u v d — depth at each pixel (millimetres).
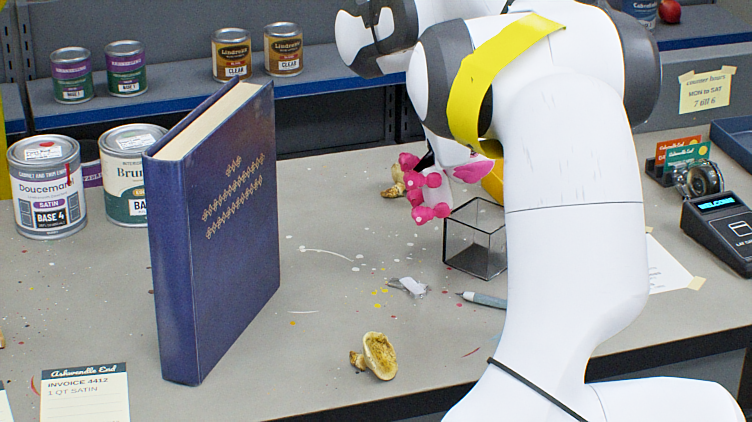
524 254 1003
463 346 1656
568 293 980
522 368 984
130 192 1897
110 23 3578
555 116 995
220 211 1554
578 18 1099
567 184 984
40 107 3407
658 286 1781
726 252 1820
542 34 1068
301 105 3878
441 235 1908
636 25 1103
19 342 1659
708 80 2211
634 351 1652
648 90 1092
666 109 2212
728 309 1729
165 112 3454
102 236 1904
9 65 3531
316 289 1776
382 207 1984
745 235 1841
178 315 1527
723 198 1907
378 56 1412
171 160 1431
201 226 1510
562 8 1121
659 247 1876
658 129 2226
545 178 991
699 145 2050
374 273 1814
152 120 3752
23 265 1830
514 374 984
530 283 997
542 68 1064
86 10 3539
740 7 4325
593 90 1002
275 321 1706
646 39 1095
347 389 1575
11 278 1798
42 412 1525
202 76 3587
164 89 3507
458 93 1058
